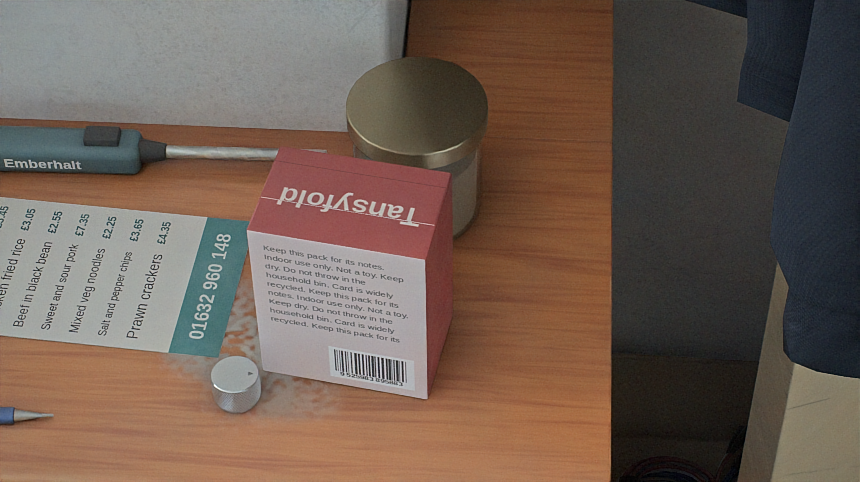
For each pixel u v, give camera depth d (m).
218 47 1.113
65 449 1.000
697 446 1.804
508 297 1.066
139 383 1.028
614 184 1.632
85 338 1.048
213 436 1.004
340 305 0.977
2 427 1.009
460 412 1.013
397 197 0.964
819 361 0.594
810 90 0.566
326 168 0.978
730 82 1.538
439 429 1.006
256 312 0.997
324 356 1.010
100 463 0.993
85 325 1.054
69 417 1.013
